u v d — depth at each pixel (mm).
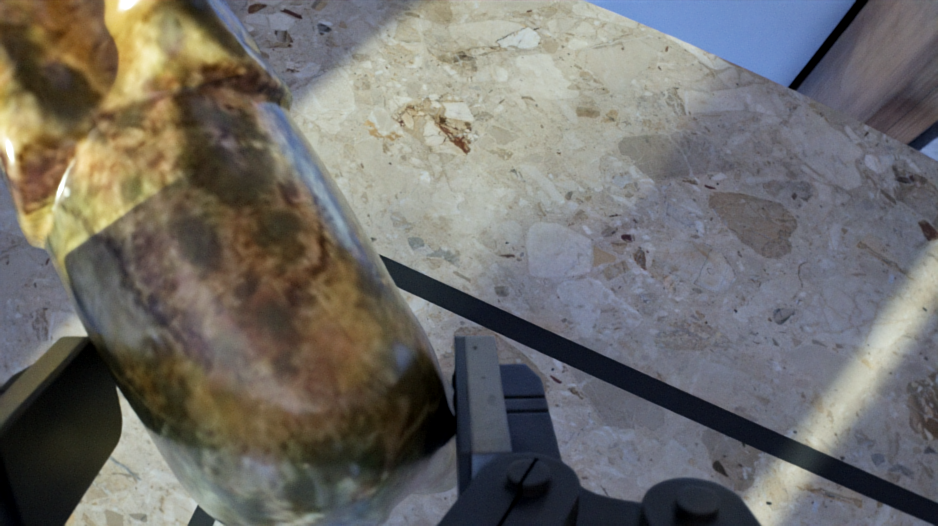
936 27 440
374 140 436
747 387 395
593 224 421
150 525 375
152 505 378
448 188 427
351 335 101
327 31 457
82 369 114
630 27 458
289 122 118
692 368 398
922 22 469
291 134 115
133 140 97
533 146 435
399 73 448
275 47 454
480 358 113
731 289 411
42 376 105
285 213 102
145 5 96
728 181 429
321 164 120
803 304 408
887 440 386
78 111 94
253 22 460
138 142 97
